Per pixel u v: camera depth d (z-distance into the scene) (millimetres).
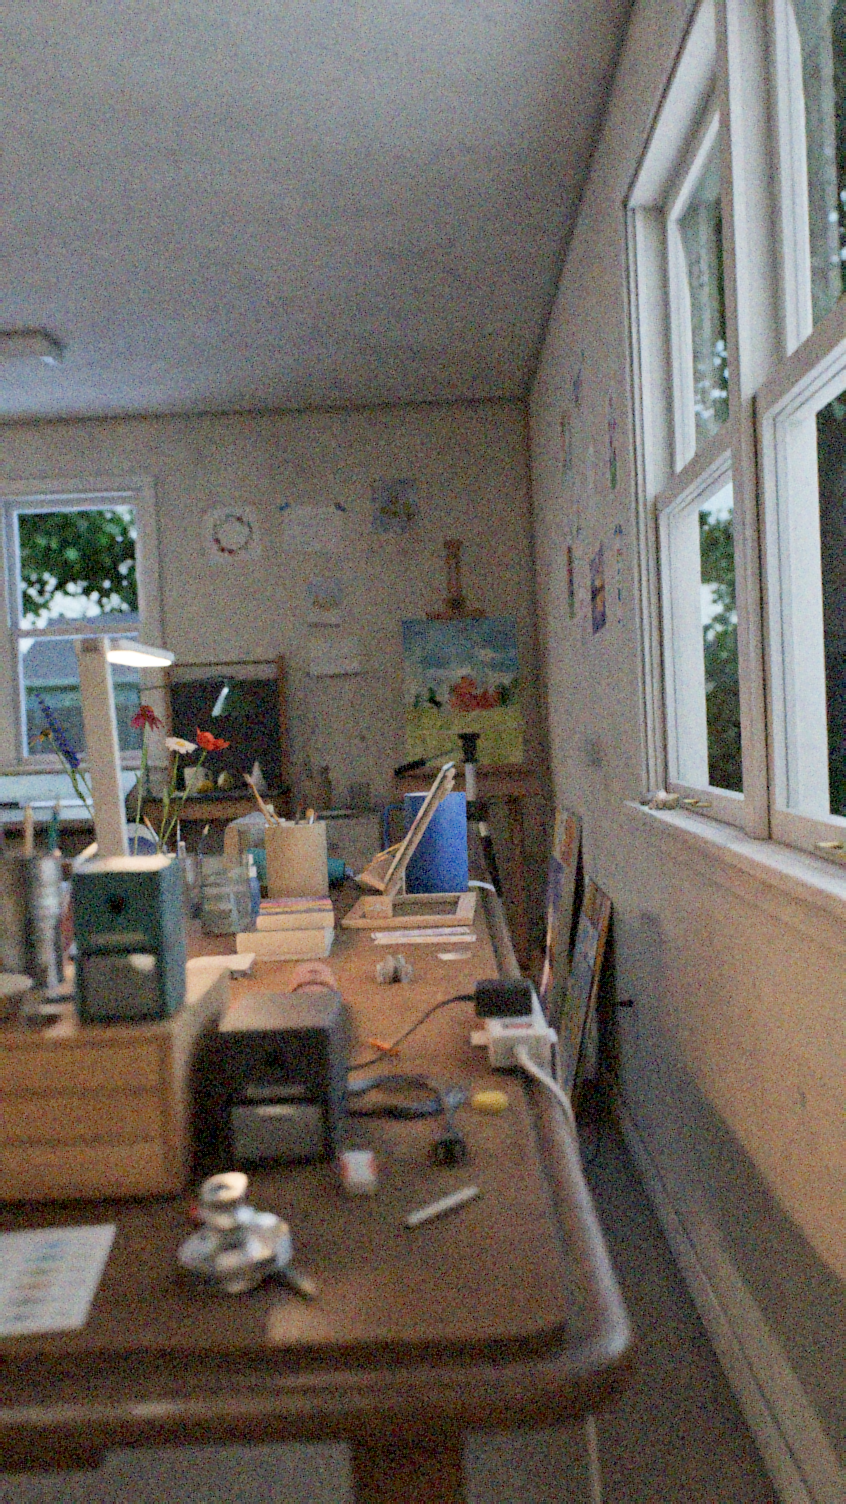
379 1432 629
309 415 5275
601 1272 752
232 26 2391
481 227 3422
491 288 3910
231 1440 630
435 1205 829
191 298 3881
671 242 2508
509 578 5281
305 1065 933
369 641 5297
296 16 2367
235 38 2433
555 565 4399
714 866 1937
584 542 3524
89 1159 877
